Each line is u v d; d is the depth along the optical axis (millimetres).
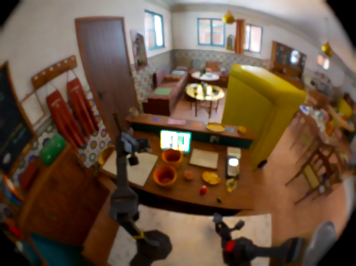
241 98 1290
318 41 1269
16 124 454
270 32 2487
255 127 1116
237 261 314
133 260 378
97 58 1321
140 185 820
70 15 634
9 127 369
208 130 1034
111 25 1307
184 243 499
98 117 1594
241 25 2669
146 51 2436
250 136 940
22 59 356
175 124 1120
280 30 2223
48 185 587
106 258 749
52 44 630
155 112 2819
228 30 3099
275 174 1456
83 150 1378
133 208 326
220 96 2404
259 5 1568
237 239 458
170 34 3553
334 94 1880
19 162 449
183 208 1237
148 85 2893
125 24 1568
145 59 2547
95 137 1583
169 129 1139
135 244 491
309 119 1294
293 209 924
